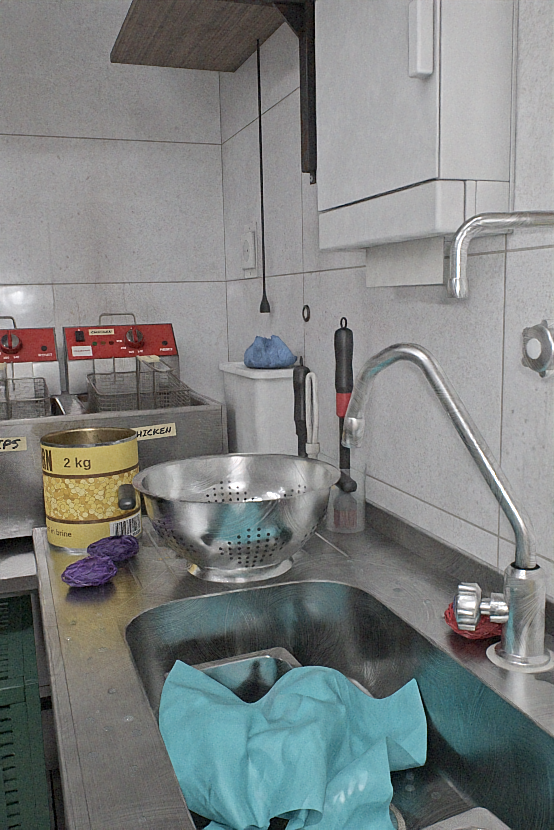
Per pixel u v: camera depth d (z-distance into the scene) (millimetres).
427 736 839
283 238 1576
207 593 985
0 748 1175
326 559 1103
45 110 1791
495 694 725
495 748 723
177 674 864
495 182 849
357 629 996
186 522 963
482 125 833
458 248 687
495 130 839
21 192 1799
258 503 944
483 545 974
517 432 890
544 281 826
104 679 766
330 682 874
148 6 1376
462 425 794
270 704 857
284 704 821
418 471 1118
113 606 950
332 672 895
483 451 784
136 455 1210
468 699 766
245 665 939
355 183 1009
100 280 1892
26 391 1699
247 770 729
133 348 1810
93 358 1769
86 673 779
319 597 1022
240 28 1500
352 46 987
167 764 622
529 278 849
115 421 1467
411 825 727
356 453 1318
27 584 1296
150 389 1788
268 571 1035
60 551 1166
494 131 839
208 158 1941
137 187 1890
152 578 1043
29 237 1820
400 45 873
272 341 1490
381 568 1061
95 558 1047
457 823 636
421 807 752
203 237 1966
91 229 1867
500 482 775
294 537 990
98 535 1161
